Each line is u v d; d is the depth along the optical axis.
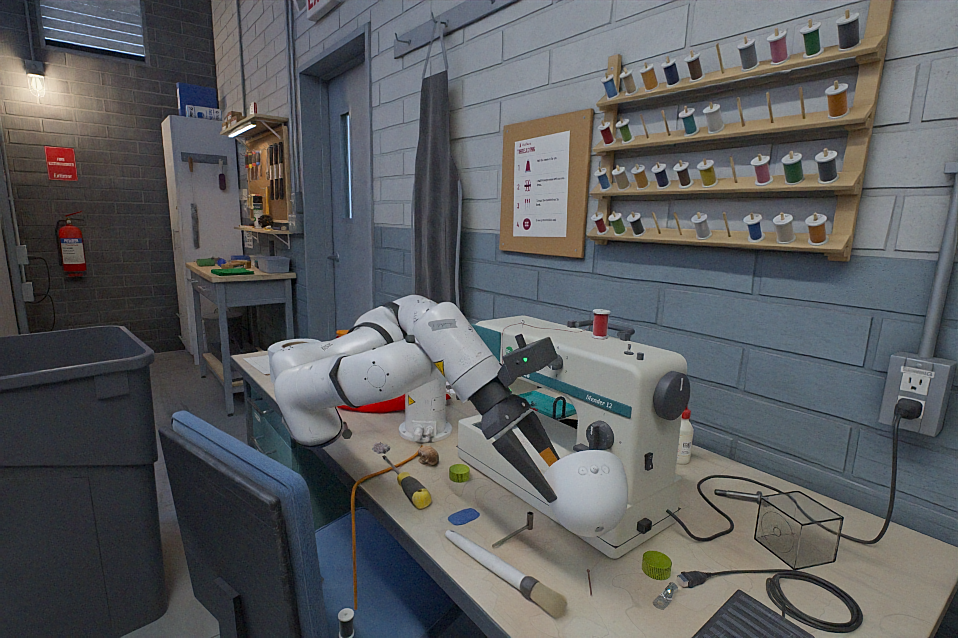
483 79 1.598
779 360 0.983
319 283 3.114
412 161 1.987
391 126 2.097
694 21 1.048
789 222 0.882
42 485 1.318
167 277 4.492
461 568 0.722
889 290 0.836
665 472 0.786
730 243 0.984
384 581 1.142
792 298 0.954
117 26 4.040
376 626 1.006
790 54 0.918
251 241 4.058
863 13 0.827
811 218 0.860
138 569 1.519
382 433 1.163
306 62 2.725
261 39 3.341
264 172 3.504
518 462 0.640
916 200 0.797
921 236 0.797
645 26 1.137
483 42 1.580
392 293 2.235
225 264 3.228
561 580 0.703
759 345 1.010
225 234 4.185
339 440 1.122
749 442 1.049
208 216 4.085
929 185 0.783
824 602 0.674
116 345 1.784
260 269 3.309
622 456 0.734
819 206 0.903
